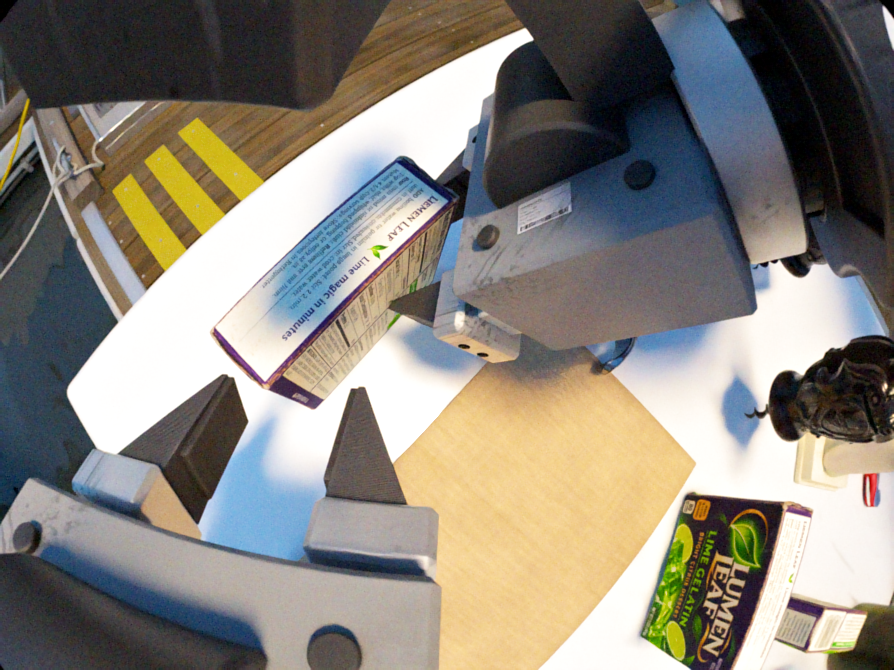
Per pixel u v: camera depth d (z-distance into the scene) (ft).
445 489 0.558
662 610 0.526
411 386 0.602
